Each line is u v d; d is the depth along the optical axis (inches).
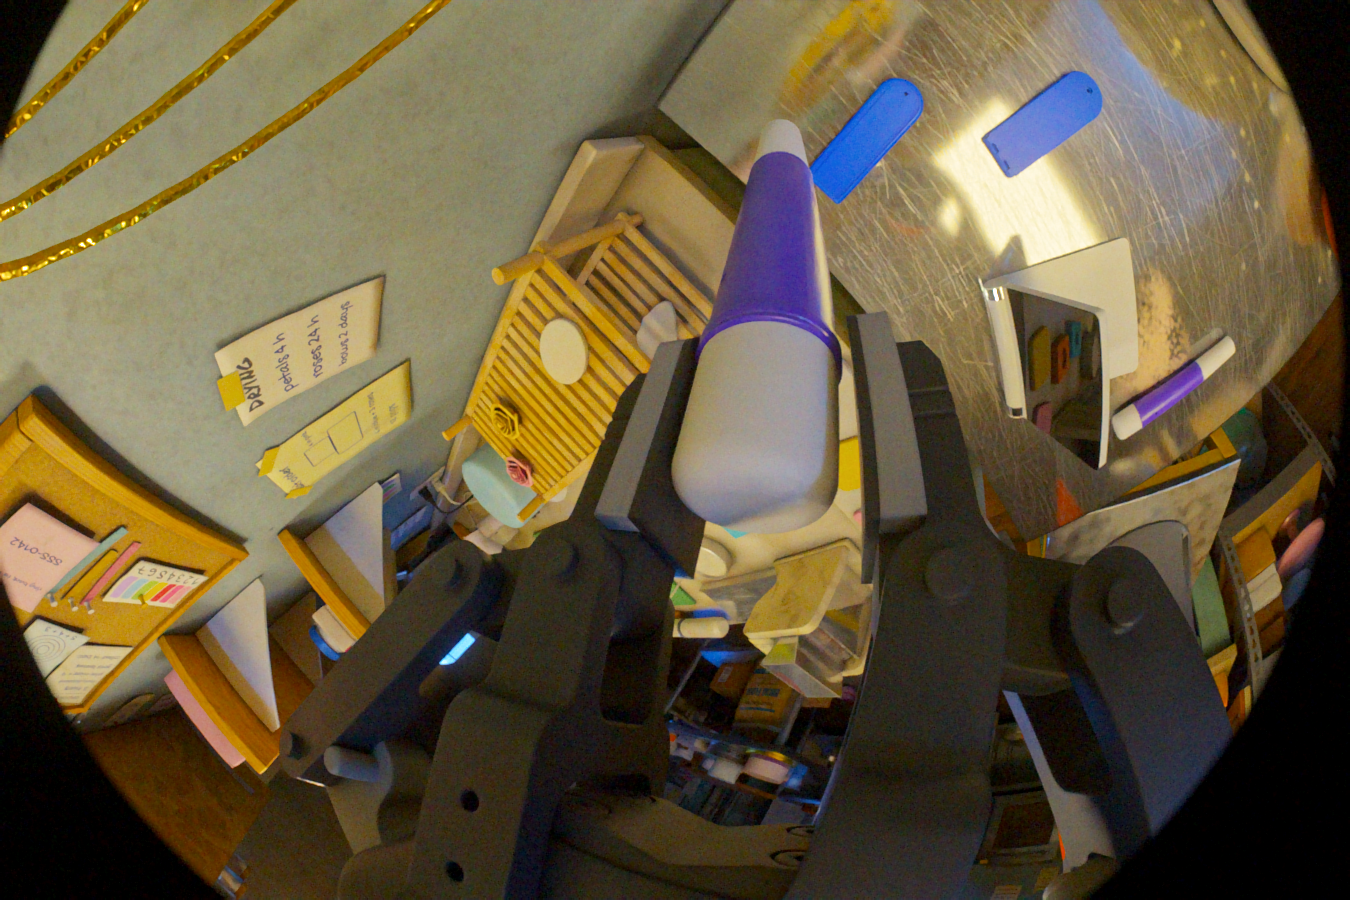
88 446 2.83
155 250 3.44
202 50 2.19
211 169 2.90
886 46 8.38
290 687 16.97
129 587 4.42
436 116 7.63
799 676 17.23
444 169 9.33
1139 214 5.97
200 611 10.21
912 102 8.64
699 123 12.46
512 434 17.97
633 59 11.12
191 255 4.33
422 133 7.72
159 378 4.76
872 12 8.01
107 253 2.39
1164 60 3.05
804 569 20.45
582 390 15.01
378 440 19.02
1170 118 3.86
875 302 12.36
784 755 47.12
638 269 17.08
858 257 12.00
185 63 2.07
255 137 3.27
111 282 2.69
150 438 4.99
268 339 7.74
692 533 2.46
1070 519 10.76
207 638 10.57
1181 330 5.96
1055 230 8.05
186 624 9.14
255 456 9.99
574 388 15.20
